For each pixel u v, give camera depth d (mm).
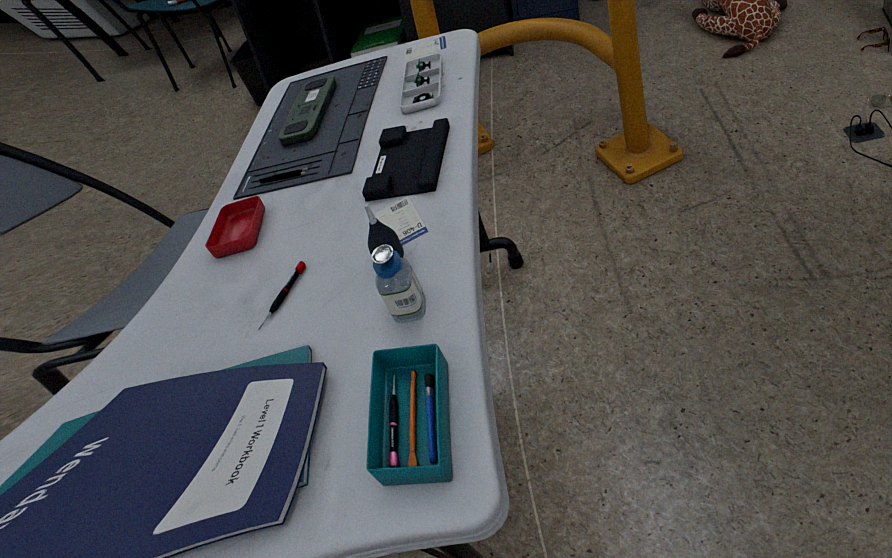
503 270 1867
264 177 1033
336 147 1108
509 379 1567
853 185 2188
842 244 1978
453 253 914
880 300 1807
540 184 2177
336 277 855
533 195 2133
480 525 592
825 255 1943
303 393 660
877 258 1932
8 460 625
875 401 1550
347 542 545
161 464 582
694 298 1811
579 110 2521
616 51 2017
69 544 537
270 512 543
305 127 1128
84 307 1633
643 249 1954
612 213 2074
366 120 1185
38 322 1599
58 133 2416
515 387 1549
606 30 3037
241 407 634
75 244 1850
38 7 3142
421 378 730
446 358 765
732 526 1284
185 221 1315
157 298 792
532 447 1414
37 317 1613
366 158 1090
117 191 1240
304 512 564
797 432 1484
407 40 2818
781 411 1531
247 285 821
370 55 1407
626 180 2175
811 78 2703
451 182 1042
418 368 742
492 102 2571
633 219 2054
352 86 1291
